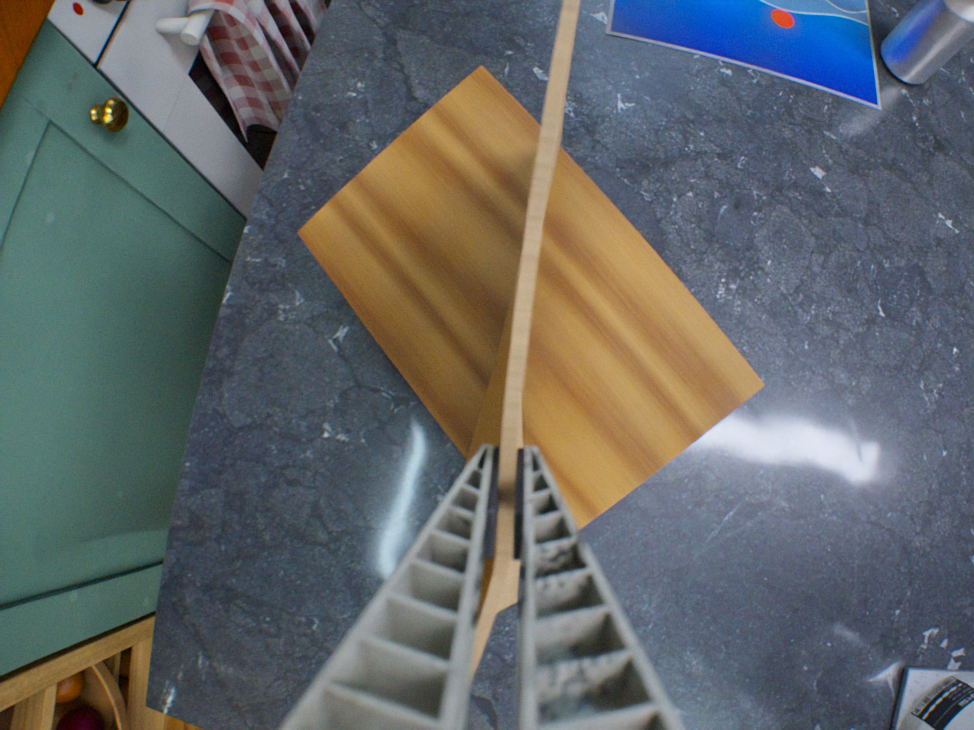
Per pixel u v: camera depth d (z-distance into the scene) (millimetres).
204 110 636
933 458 427
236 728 389
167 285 636
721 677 397
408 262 353
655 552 417
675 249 460
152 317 616
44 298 433
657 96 488
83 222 467
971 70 504
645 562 415
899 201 471
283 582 413
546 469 127
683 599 410
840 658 397
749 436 432
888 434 431
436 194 349
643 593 411
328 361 444
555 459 332
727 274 457
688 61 496
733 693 395
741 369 309
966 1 383
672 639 404
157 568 673
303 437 433
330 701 61
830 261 459
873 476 425
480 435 212
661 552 417
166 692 394
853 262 459
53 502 473
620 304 325
